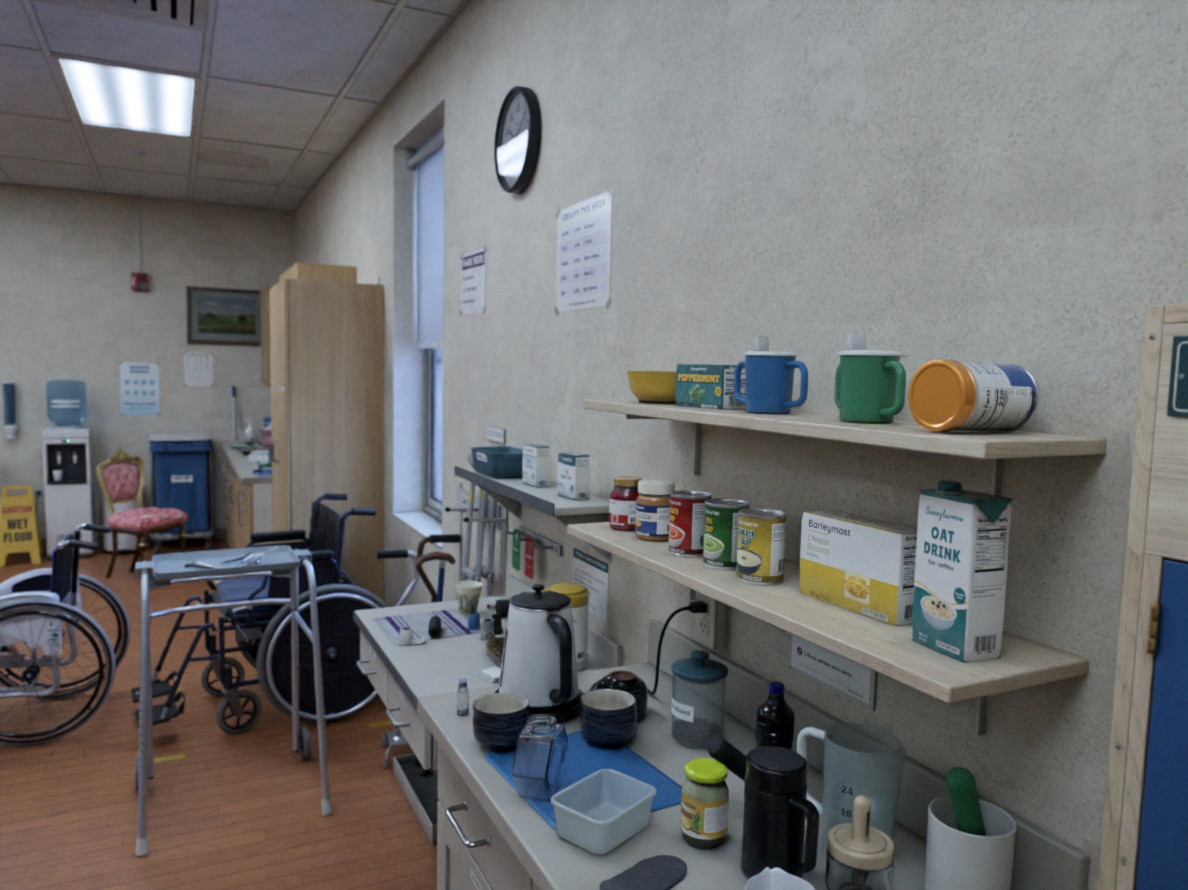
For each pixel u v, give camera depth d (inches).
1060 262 41.27
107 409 273.98
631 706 59.08
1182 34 36.11
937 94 47.64
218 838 110.71
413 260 165.90
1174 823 32.15
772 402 53.35
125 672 168.00
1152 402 32.55
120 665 171.73
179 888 100.11
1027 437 38.42
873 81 51.92
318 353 168.08
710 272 68.01
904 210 49.95
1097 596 39.97
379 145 172.93
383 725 146.24
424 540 125.16
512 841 48.90
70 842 109.03
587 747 59.42
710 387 59.31
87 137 200.49
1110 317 39.13
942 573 40.42
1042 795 42.74
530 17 100.29
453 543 132.62
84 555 262.56
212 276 283.67
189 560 120.74
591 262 87.01
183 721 146.01
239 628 137.36
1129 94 38.15
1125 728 33.74
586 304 88.27
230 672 139.46
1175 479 31.86
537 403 100.86
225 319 286.25
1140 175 37.79
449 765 65.68
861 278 53.17
